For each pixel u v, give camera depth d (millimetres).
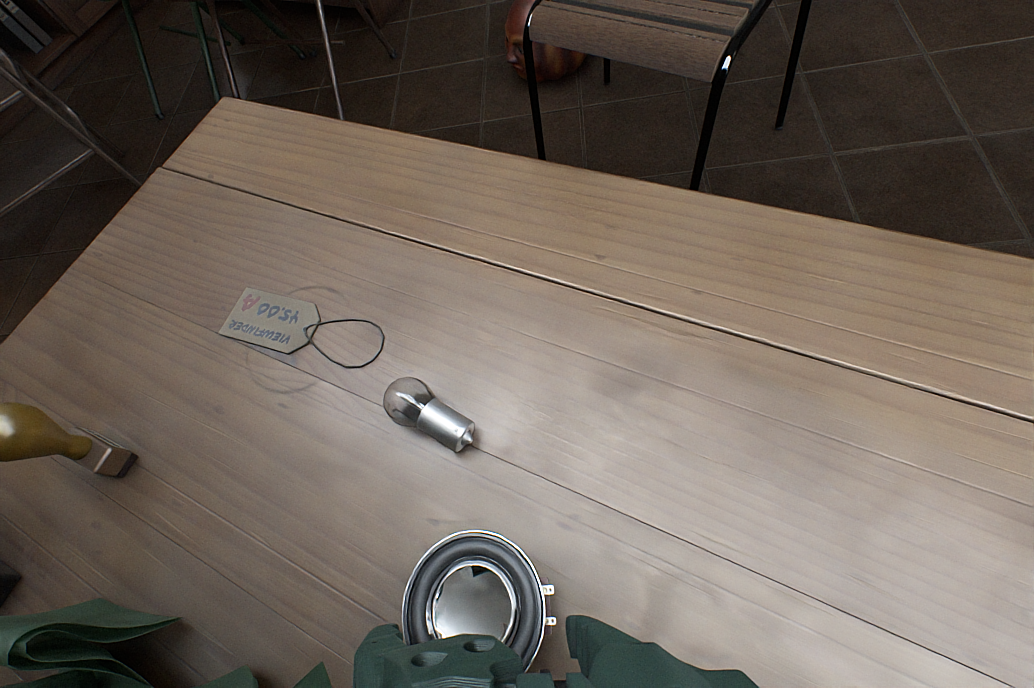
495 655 82
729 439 200
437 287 261
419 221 284
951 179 1089
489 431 221
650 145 1298
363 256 280
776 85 1306
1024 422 182
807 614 170
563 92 1451
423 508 211
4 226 1693
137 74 1974
